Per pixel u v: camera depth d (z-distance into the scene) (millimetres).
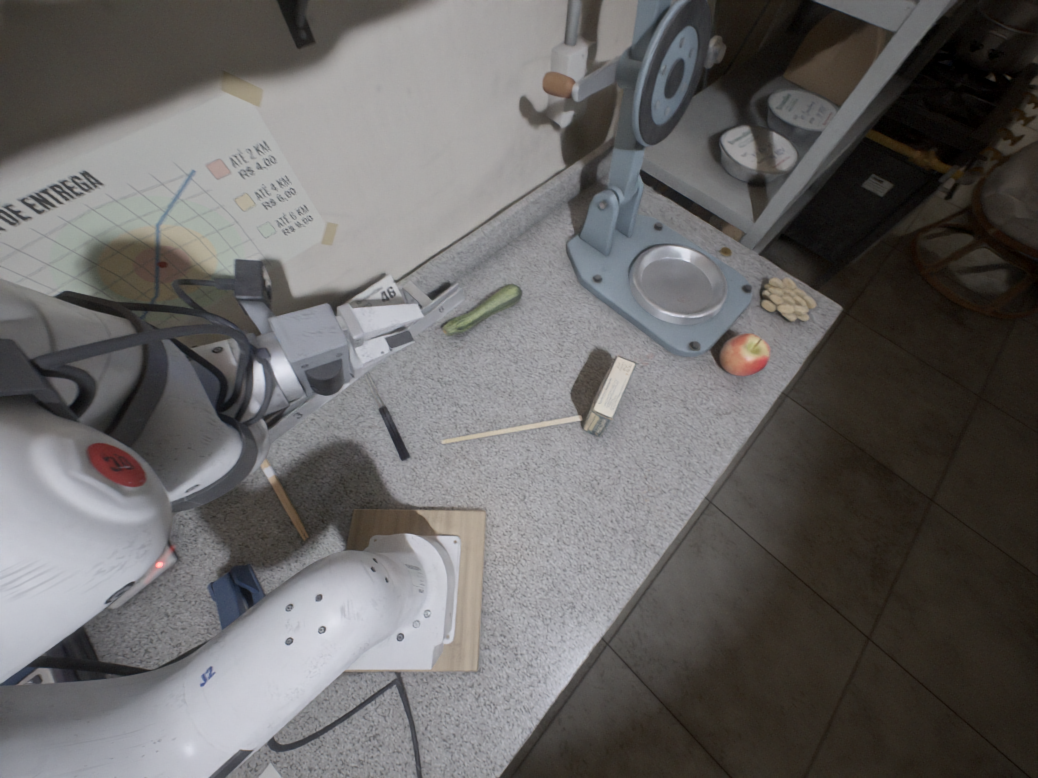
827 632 1280
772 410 1630
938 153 1435
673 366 672
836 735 1163
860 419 1627
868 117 981
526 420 617
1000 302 1831
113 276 409
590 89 511
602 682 1197
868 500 1478
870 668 1241
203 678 228
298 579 262
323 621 243
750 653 1246
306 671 238
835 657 1250
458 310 706
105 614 482
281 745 341
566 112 708
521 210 736
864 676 1230
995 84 1480
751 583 1336
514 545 536
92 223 369
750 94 1007
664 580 1329
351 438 593
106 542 117
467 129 622
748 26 1112
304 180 488
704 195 832
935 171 1367
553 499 565
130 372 199
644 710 1171
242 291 346
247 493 552
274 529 533
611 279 724
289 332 314
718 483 1484
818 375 1714
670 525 555
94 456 125
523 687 467
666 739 1143
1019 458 1578
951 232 2155
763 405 646
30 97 297
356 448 587
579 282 740
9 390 118
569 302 724
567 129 813
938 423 1633
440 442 596
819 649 1258
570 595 512
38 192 331
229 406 292
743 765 1124
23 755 165
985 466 1557
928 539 1423
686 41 472
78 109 318
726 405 643
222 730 221
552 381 650
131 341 157
